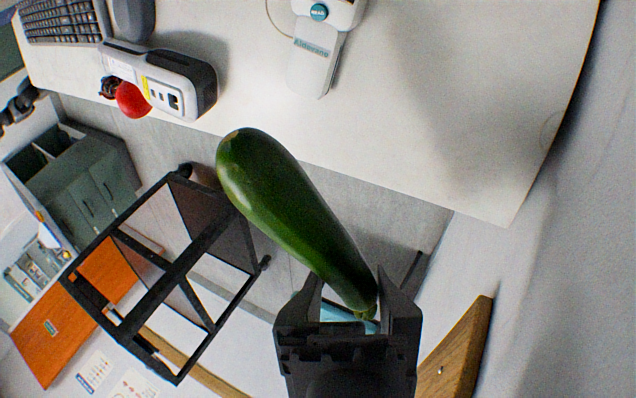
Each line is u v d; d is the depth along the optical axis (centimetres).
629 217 10.6
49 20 41.7
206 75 33.2
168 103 34.1
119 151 221.0
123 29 32.9
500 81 21.7
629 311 8.5
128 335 109.3
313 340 18.6
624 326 8.4
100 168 203.1
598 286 11.8
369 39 25.1
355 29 25.0
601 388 8.0
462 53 22.0
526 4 16.9
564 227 18.7
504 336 22.7
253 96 35.3
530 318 19.1
